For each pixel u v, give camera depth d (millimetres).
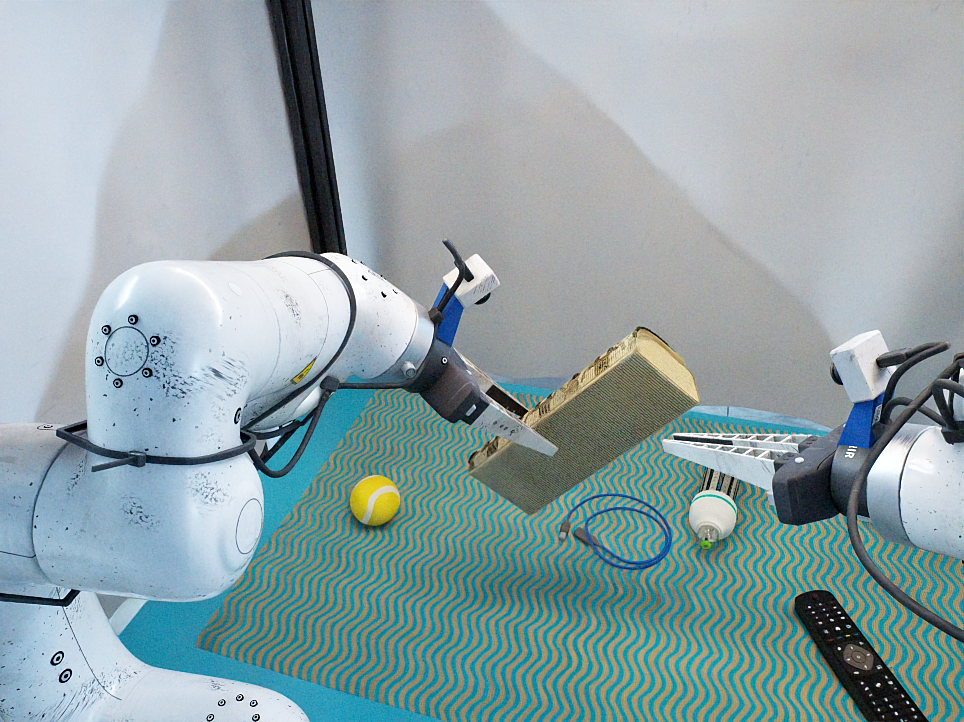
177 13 867
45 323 752
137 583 339
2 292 704
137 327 326
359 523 1029
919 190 951
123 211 852
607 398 688
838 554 960
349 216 1247
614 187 1084
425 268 1233
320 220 1186
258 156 1062
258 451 1149
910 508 442
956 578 923
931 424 1149
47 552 340
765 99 950
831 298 1078
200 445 335
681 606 901
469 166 1122
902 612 885
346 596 927
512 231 1149
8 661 406
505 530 1011
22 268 718
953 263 987
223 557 348
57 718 439
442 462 1129
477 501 1058
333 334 457
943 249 976
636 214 1090
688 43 941
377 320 556
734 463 569
